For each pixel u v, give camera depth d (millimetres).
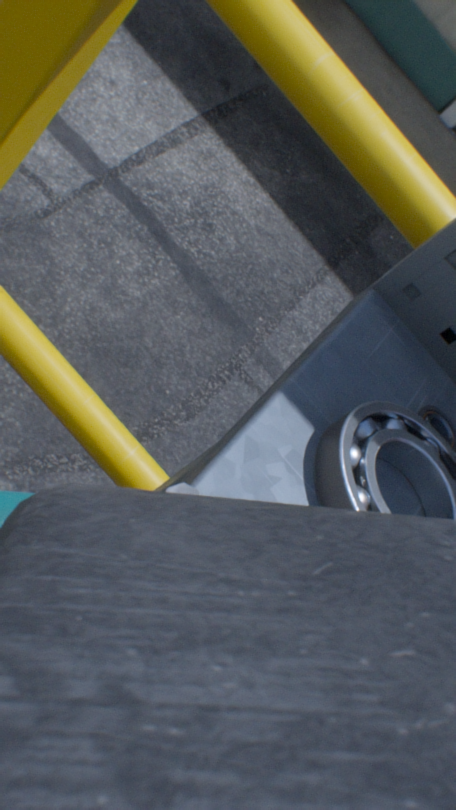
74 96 1968
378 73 2963
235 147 2251
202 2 2492
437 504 547
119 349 1697
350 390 566
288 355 1997
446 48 3002
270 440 501
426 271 616
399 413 547
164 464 1635
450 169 2953
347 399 560
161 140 2079
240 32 718
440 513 543
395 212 727
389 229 2530
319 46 711
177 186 2036
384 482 544
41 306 1631
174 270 1896
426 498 553
